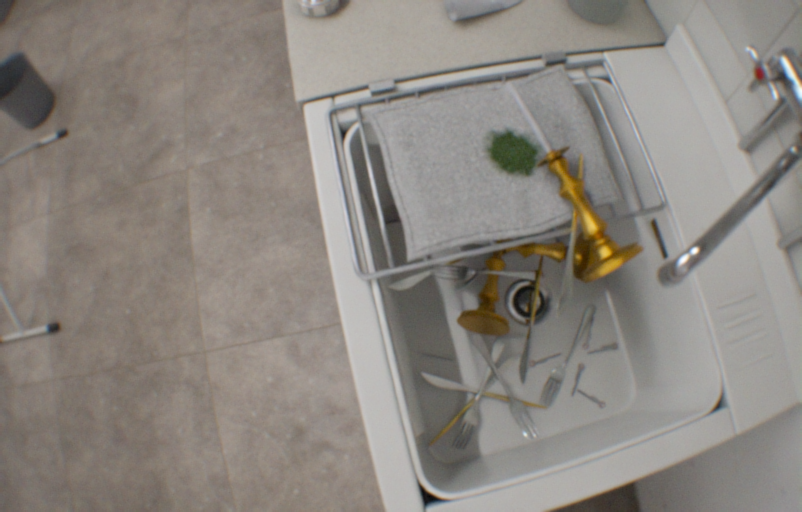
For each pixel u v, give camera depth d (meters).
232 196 1.672
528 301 0.932
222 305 1.563
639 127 0.741
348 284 0.664
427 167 0.699
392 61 0.767
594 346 0.912
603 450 0.605
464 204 0.684
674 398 0.737
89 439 1.414
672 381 0.756
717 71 0.693
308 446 1.442
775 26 0.535
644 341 0.833
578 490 0.588
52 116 1.783
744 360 0.635
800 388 0.604
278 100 1.783
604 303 0.935
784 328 0.633
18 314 1.530
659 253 0.742
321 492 1.401
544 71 0.748
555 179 0.695
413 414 0.675
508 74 0.751
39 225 1.636
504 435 0.865
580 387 0.890
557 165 0.661
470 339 0.915
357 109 0.730
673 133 0.739
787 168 0.491
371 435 0.609
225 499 1.383
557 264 0.957
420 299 0.935
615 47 0.788
